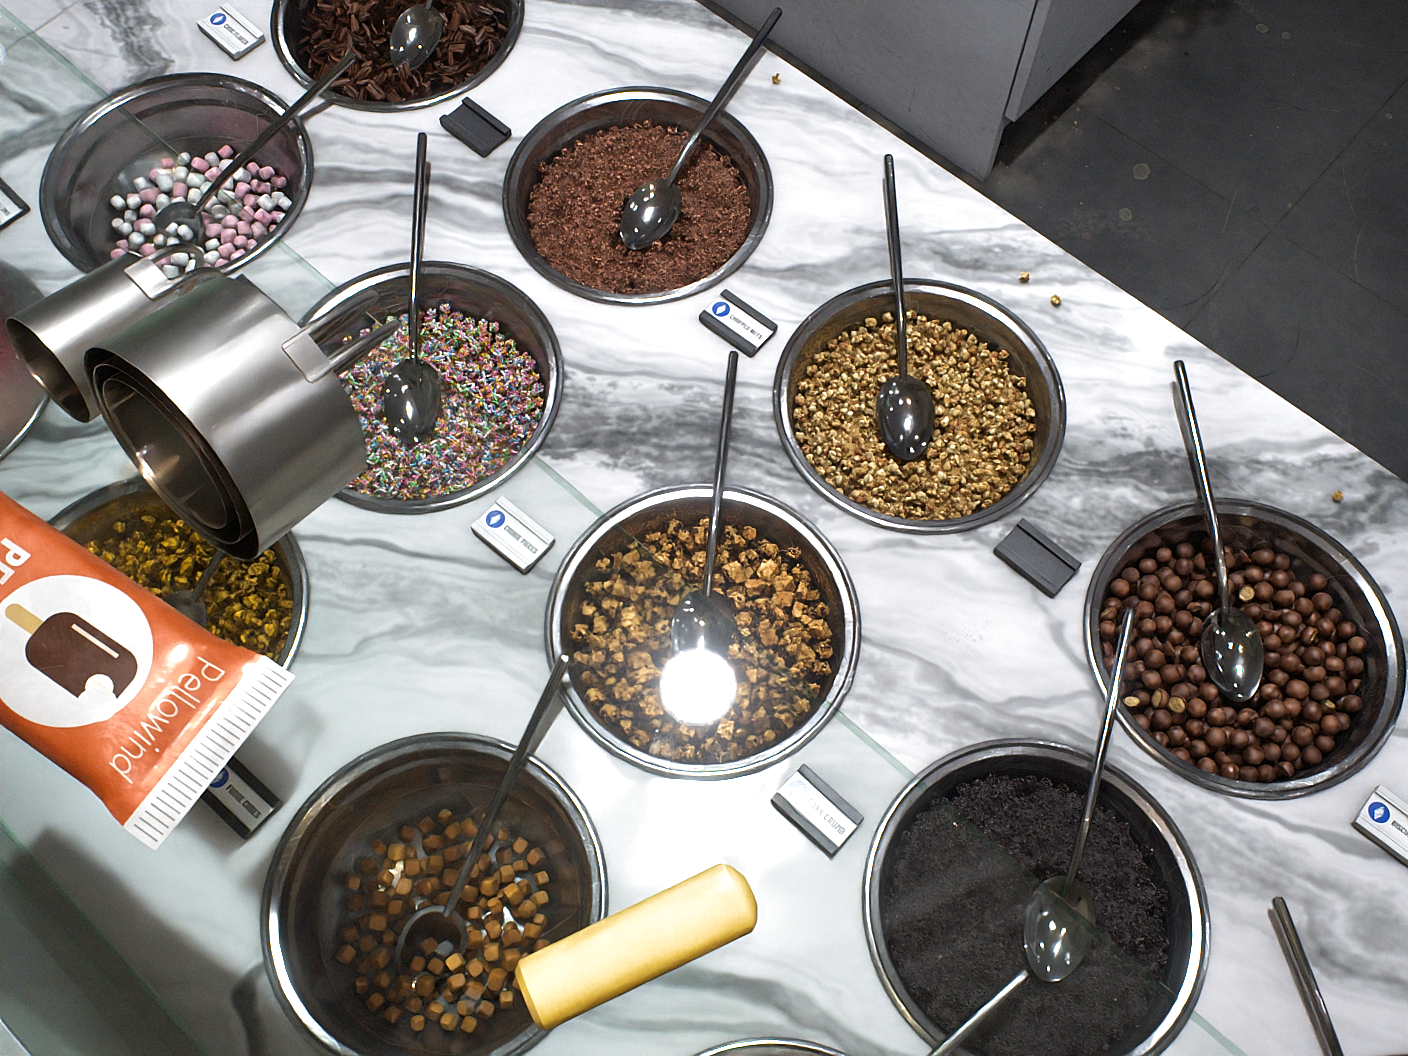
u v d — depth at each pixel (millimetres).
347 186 873
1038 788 732
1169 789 709
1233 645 765
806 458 791
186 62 917
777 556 778
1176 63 2114
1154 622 760
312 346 401
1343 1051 655
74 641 411
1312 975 656
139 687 405
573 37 928
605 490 781
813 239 857
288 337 400
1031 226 1981
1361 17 2156
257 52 921
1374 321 1913
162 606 423
